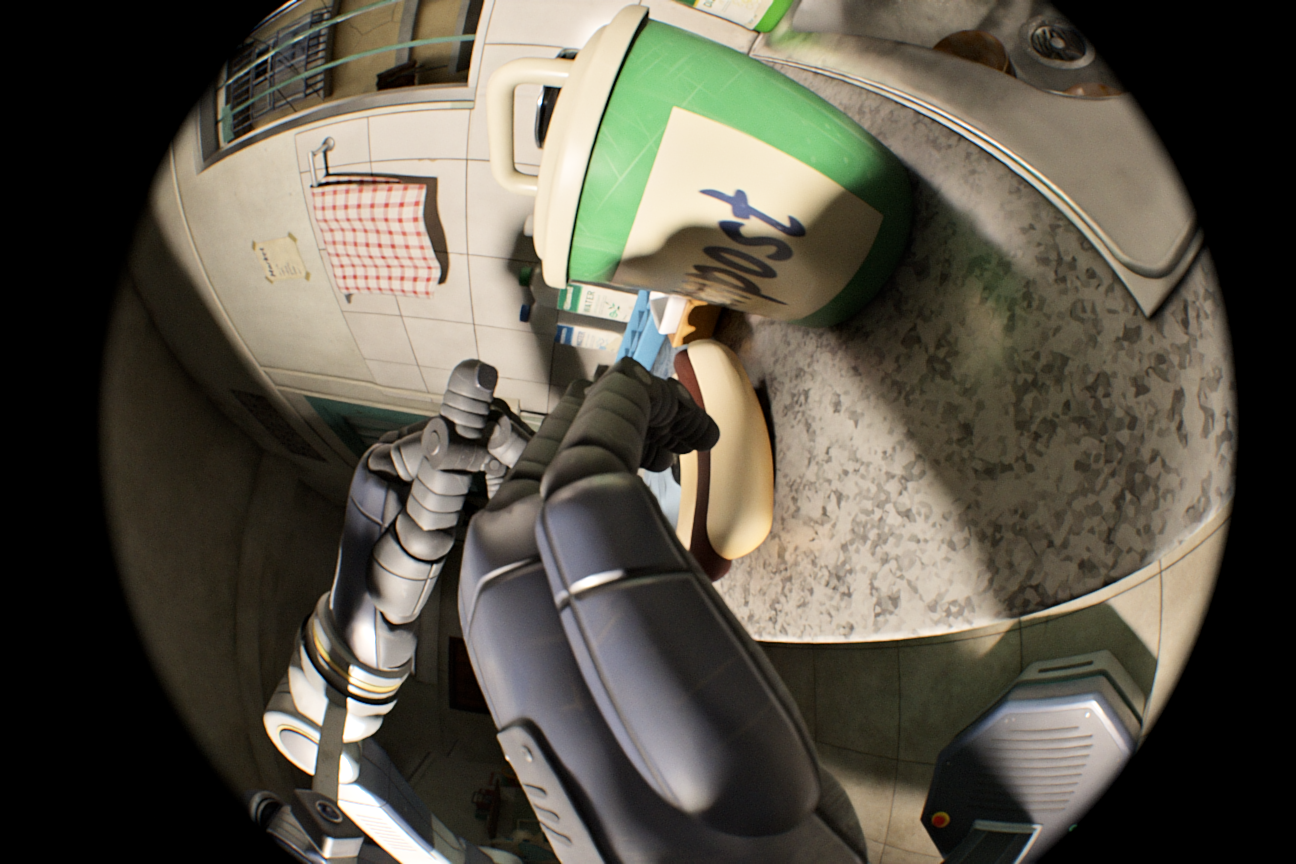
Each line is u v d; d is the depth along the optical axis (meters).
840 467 0.142
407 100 0.276
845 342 0.147
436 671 2.810
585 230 0.099
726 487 0.161
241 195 0.210
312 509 2.001
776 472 0.188
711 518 0.155
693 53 0.066
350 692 0.082
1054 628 0.329
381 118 0.269
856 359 0.140
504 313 0.699
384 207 0.359
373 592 0.091
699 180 0.087
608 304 0.559
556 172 0.076
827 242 0.106
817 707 0.945
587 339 0.645
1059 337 0.053
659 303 0.328
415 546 0.093
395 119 0.282
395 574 0.092
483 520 0.057
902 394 0.114
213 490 0.779
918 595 0.091
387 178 0.369
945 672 0.567
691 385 0.216
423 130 0.319
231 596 0.762
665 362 0.435
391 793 0.082
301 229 0.378
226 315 0.432
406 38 0.953
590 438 0.057
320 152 0.261
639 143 0.077
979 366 0.082
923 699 0.589
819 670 1.007
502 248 0.554
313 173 0.258
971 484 0.082
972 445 0.083
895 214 0.101
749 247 0.108
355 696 0.083
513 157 0.122
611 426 0.061
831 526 0.141
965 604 0.073
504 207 0.481
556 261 0.107
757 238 0.104
